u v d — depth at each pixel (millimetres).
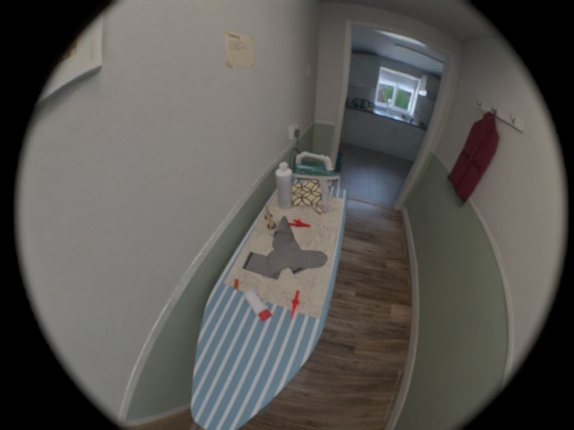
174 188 311
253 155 622
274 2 274
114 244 179
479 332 277
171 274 338
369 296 1182
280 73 590
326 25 762
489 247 444
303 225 626
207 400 193
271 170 840
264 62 449
